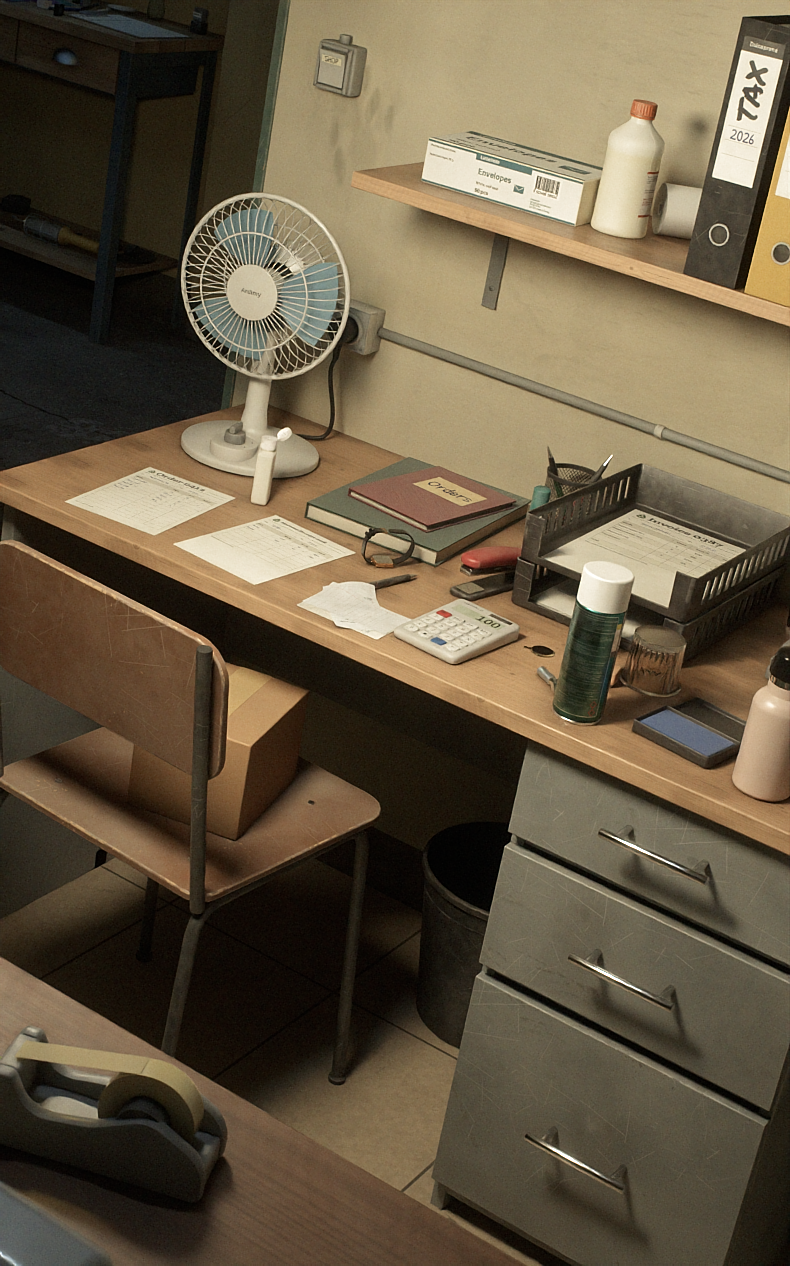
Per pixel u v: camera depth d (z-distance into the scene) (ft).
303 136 10.200
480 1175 8.570
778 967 8.540
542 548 8.832
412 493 9.500
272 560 8.759
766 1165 7.982
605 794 7.750
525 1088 8.320
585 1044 8.097
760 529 9.267
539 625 8.624
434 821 10.820
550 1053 8.205
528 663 8.243
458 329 9.980
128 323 20.164
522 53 9.419
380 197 10.039
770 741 7.372
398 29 9.748
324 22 9.967
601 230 8.701
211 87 19.424
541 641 8.471
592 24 9.191
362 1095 9.467
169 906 10.648
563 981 8.079
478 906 10.427
